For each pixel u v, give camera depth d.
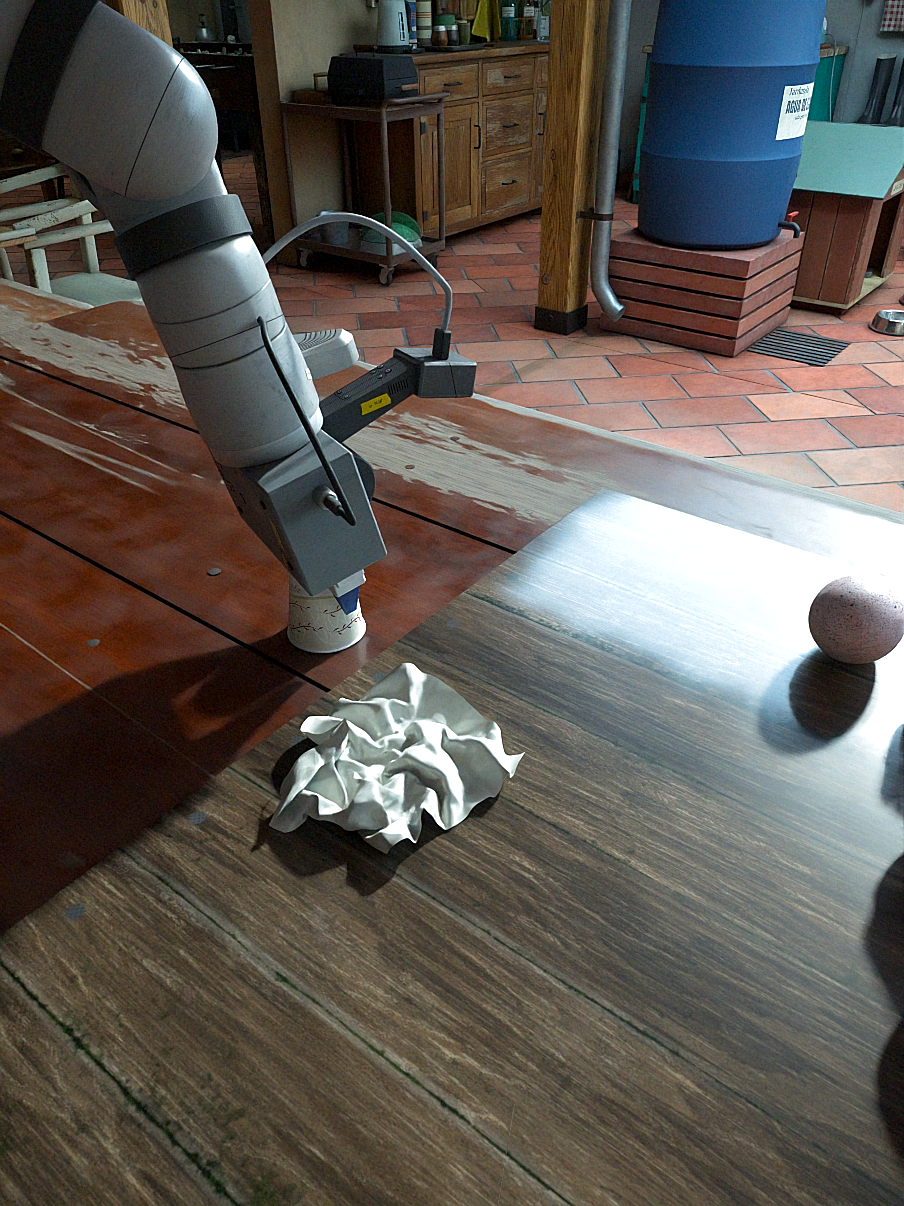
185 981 0.419
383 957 0.428
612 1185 0.346
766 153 3.083
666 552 0.729
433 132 4.321
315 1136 0.362
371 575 0.708
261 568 0.718
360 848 0.482
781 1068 0.383
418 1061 0.387
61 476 0.855
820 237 3.659
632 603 0.670
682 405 3.004
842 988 0.413
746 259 3.186
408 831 0.473
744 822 0.495
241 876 0.468
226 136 8.210
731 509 0.790
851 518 0.776
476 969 0.423
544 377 3.226
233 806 0.508
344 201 4.602
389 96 3.826
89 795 0.517
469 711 0.556
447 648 0.626
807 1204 0.340
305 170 4.336
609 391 3.112
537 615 0.658
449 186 4.547
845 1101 0.372
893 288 4.114
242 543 0.750
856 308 3.872
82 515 0.792
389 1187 0.346
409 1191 0.345
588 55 3.072
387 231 0.536
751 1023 0.400
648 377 3.218
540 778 0.523
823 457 2.670
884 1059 0.386
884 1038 0.393
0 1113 0.370
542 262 3.522
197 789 0.518
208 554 0.736
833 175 3.554
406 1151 0.357
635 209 5.576
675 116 3.095
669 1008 0.406
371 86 3.824
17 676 0.607
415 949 0.432
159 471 0.862
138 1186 0.347
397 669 0.577
